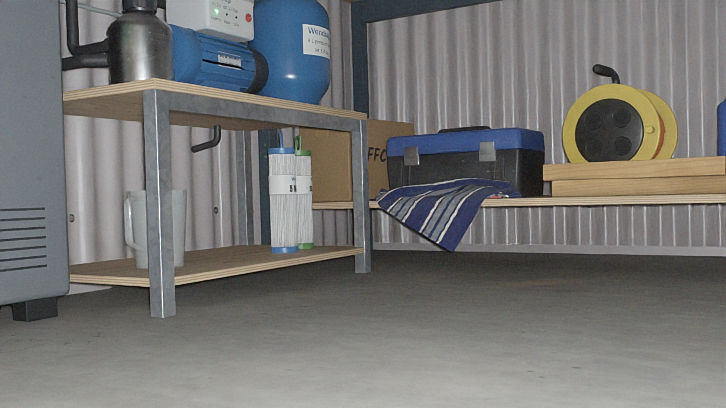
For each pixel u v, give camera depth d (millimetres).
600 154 1703
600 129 1703
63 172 1214
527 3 2178
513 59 2219
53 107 1198
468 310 1163
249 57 1537
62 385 759
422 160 1932
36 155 1169
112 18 1611
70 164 1530
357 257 1758
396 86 2417
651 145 1634
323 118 1599
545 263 1861
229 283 1617
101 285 1571
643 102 1643
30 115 1160
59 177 1206
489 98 2262
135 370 816
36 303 1182
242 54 1519
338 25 2451
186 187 1809
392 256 2190
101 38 1598
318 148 2040
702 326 979
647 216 2032
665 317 1053
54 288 1195
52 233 1193
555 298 1264
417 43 2375
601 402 646
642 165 1501
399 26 2413
